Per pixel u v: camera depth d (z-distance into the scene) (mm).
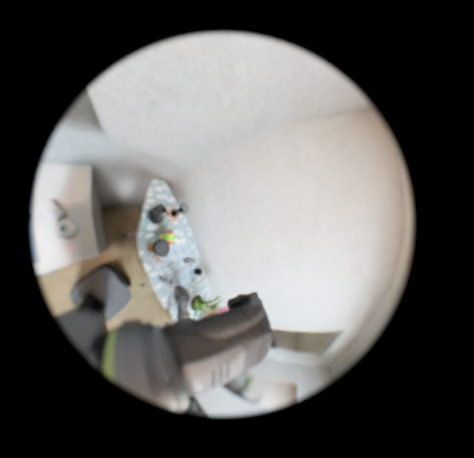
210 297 707
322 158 273
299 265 414
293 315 444
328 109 147
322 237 339
